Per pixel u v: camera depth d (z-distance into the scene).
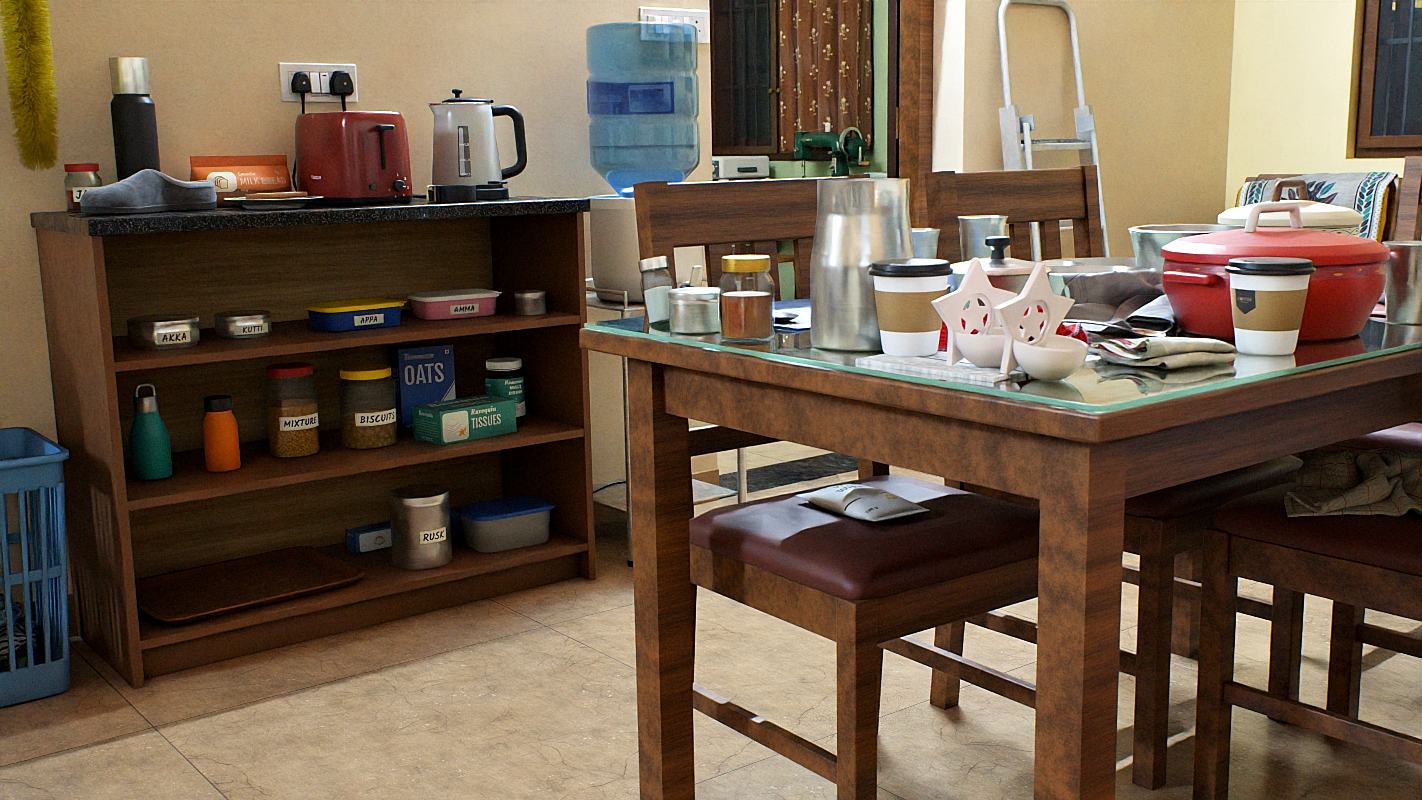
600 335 1.863
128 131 2.827
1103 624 1.368
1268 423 1.536
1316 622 2.937
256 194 2.796
